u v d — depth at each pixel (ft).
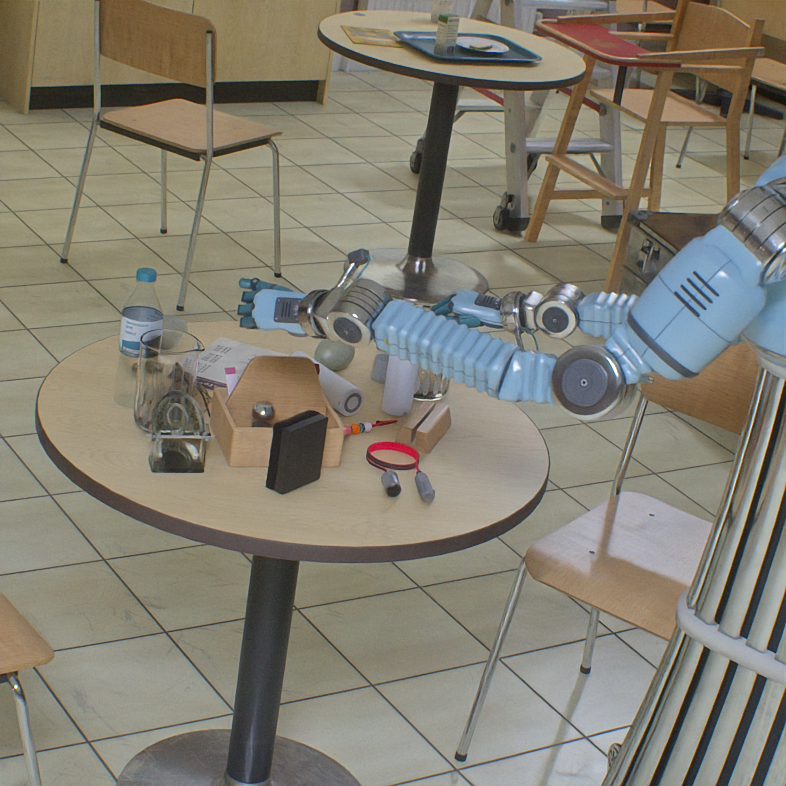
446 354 7.728
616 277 19.253
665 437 16.148
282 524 8.487
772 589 8.076
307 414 8.823
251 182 21.036
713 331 7.289
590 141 21.129
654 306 7.348
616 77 21.050
